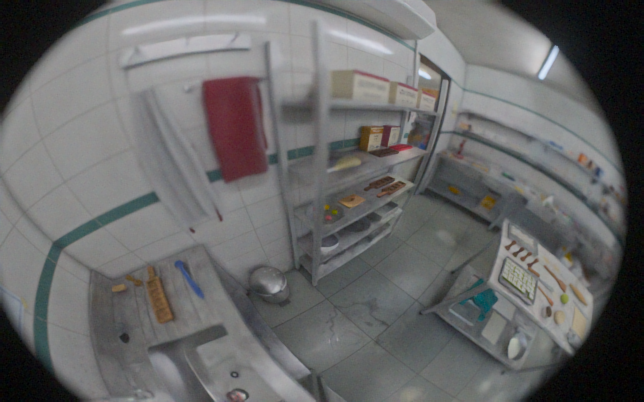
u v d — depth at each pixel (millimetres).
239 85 384
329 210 996
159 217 573
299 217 958
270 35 329
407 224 1969
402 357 777
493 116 1203
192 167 522
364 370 739
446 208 2199
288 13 264
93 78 137
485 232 1727
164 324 425
